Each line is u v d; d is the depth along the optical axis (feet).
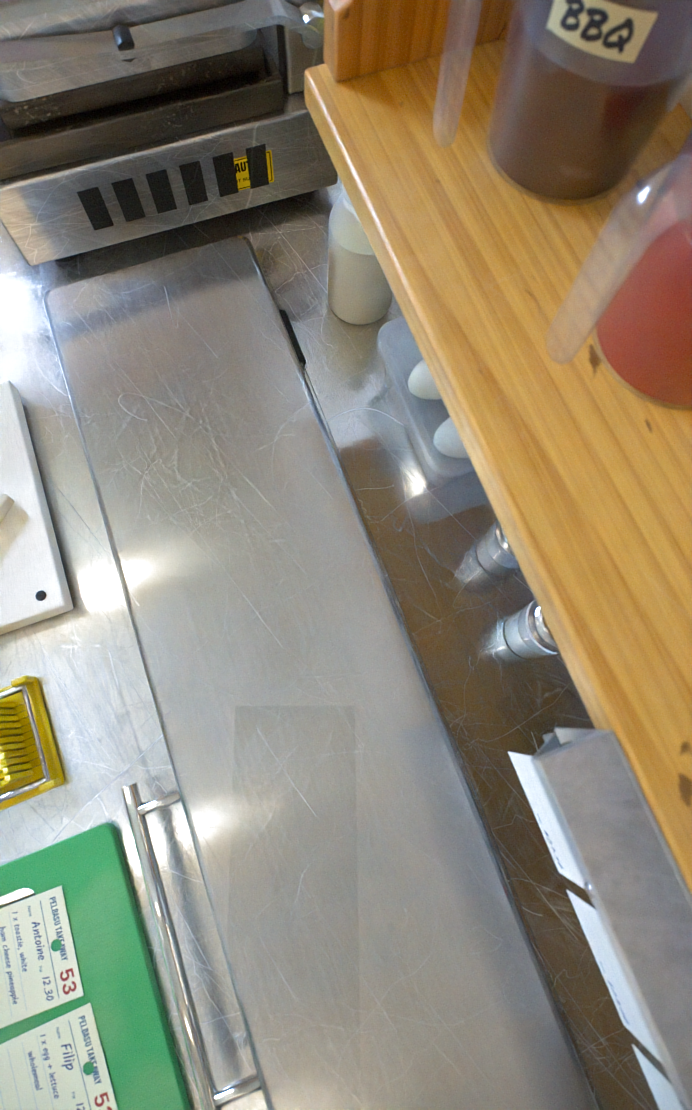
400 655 1.509
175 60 1.604
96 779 1.587
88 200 1.813
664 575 0.846
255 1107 1.395
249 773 1.426
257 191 1.992
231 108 1.728
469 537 1.791
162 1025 1.408
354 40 1.030
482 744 1.628
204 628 1.520
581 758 0.779
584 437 0.904
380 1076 1.264
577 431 0.906
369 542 1.597
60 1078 1.371
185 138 1.752
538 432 0.905
